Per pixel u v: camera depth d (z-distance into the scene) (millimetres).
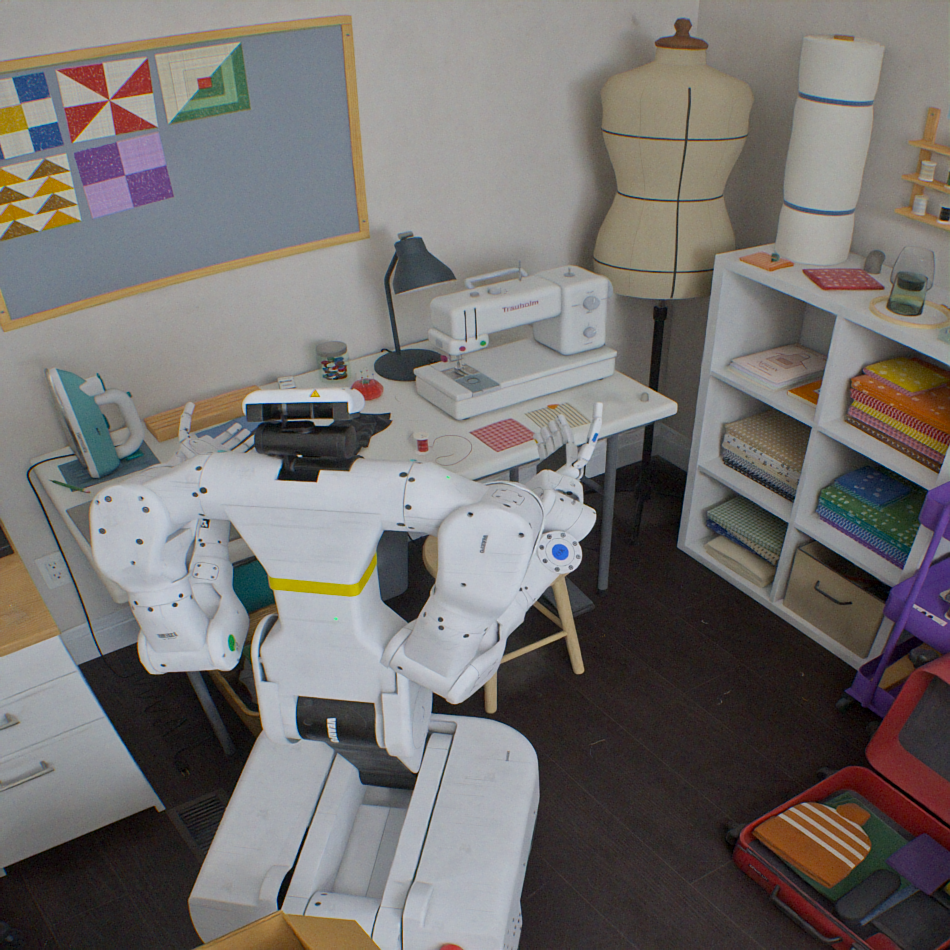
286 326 2172
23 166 1548
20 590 1650
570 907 1961
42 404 1944
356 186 1986
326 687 1407
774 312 2349
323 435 1156
